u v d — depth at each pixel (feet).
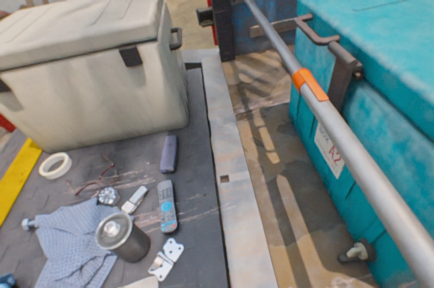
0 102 2.260
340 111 1.504
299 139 2.432
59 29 2.050
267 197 2.039
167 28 2.591
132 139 2.822
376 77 1.114
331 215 1.851
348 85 1.356
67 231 1.924
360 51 1.191
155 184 2.314
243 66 3.590
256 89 3.137
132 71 2.195
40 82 2.160
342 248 1.680
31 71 2.074
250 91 3.127
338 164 1.676
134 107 2.505
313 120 1.951
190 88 3.393
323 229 1.788
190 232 1.924
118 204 2.219
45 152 2.898
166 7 2.820
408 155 1.016
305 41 1.807
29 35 2.061
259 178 2.182
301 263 1.654
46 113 2.420
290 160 2.269
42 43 1.925
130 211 2.098
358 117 1.323
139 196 2.180
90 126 2.621
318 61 1.662
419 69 0.947
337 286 1.532
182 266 1.758
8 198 2.447
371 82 1.164
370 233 1.422
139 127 2.725
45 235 1.988
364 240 1.495
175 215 1.984
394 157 1.103
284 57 1.678
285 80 3.179
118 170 2.514
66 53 1.998
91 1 2.582
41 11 2.611
